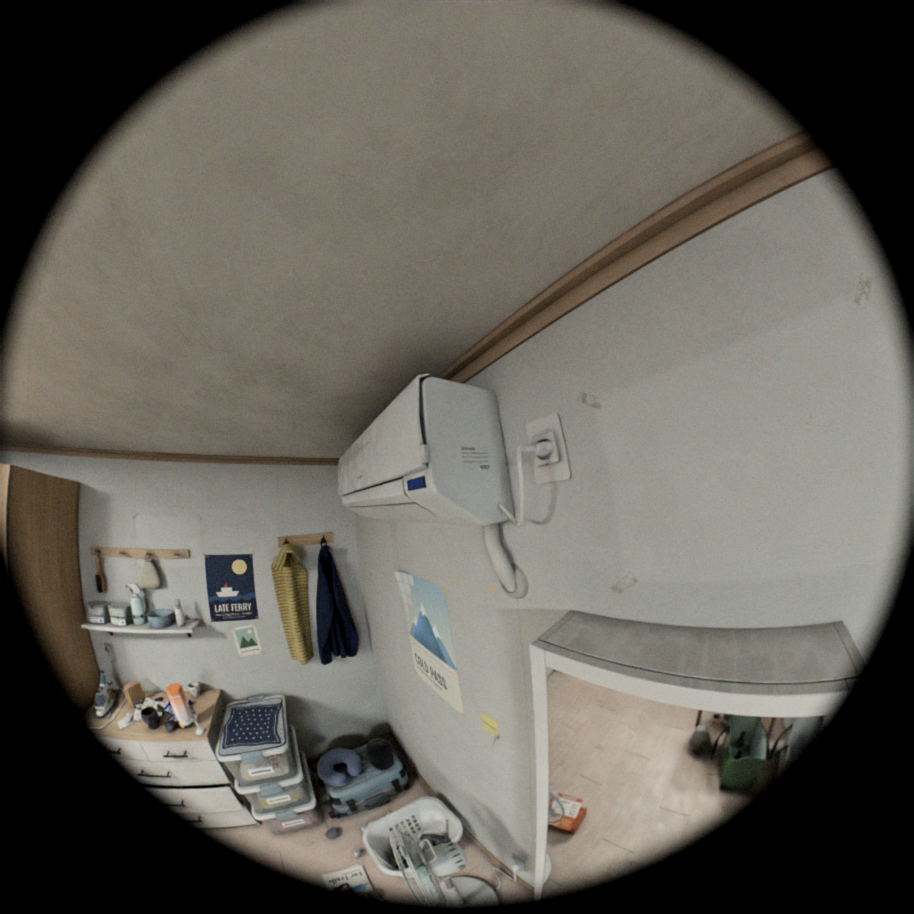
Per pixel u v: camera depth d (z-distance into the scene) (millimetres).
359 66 75
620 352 325
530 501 456
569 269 345
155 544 804
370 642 1391
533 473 455
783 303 137
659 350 277
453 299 403
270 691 905
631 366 312
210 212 155
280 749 520
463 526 620
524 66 83
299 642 1077
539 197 226
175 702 406
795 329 131
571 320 394
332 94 94
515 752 377
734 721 73
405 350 539
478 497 437
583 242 291
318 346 468
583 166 180
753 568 163
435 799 559
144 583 669
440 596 692
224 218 171
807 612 94
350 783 625
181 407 554
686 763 83
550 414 430
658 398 281
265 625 1057
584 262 323
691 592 218
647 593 266
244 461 1253
